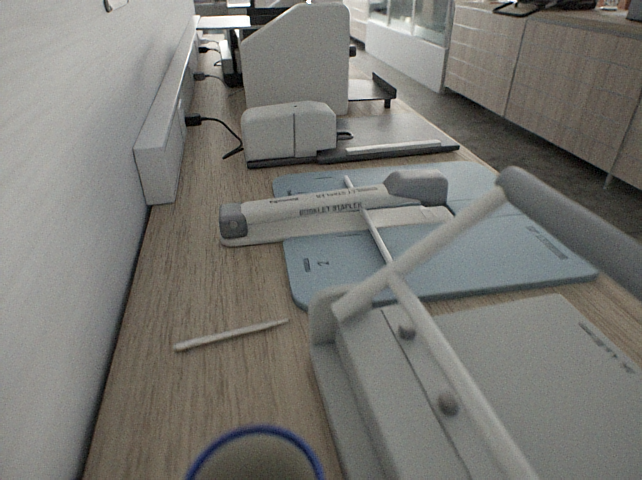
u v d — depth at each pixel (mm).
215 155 974
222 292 569
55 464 343
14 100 345
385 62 6388
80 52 516
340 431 365
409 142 958
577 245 301
